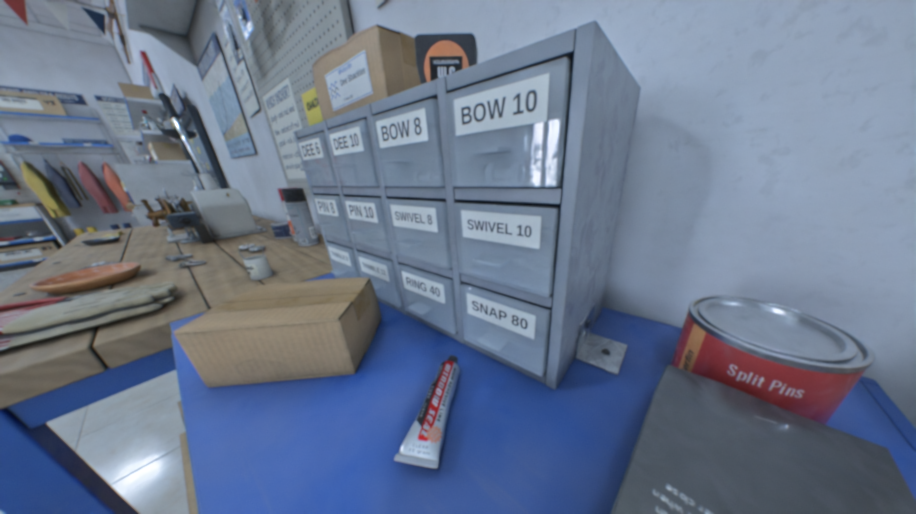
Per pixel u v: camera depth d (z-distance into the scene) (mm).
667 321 371
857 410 226
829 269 261
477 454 205
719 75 264
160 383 1439
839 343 186
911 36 197
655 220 340
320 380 287
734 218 292
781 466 137
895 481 129
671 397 180
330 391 271
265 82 911
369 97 354
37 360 357
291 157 987
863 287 251
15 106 3461
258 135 1215
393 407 249
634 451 149
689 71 276
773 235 277
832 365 163
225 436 228
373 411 246
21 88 3625
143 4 1138
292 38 705
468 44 281
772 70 243
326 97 415
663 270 353
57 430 1186
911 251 228
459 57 284
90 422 1218
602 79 175
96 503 433
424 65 290
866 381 255
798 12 224
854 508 119
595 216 239
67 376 374
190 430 235
